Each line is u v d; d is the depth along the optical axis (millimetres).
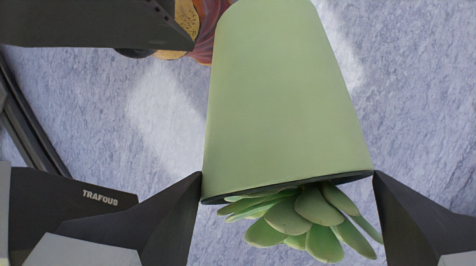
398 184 101
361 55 227
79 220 86
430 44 213
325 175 98
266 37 118
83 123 293
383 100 234
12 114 273
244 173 104
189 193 114
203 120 268
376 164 252
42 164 285
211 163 119
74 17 56
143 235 79
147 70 263
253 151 104
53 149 308
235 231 297
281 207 109
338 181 164
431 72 219
